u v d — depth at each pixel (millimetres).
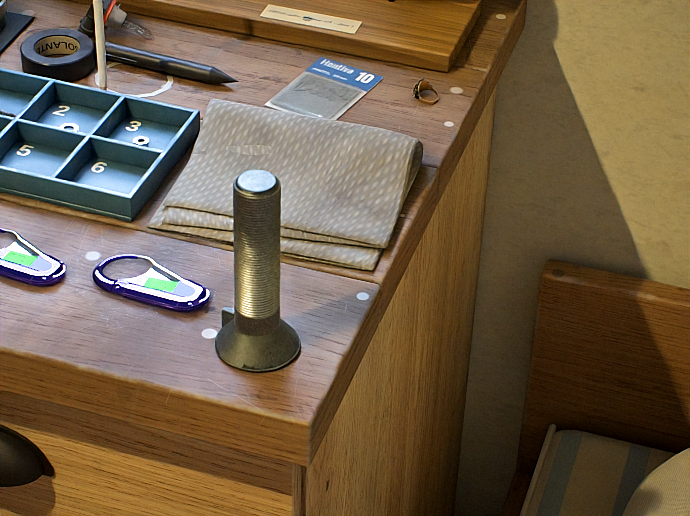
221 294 1134
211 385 1059
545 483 1637
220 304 1125
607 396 1689
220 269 1156
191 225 1185
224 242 1179
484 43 1421
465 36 1414
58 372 1078
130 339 1093
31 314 1110
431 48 1375
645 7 1480
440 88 1360
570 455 1665
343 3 1432
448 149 1289
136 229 1194
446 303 1553
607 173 1593
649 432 1699
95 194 1192
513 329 1740
